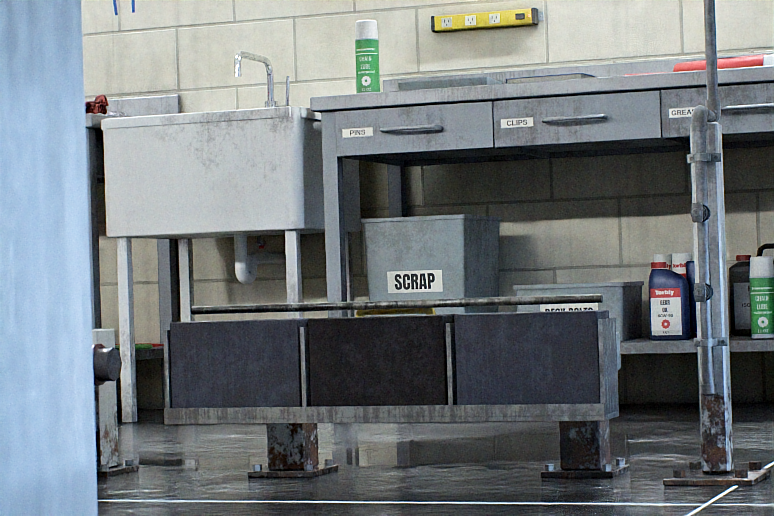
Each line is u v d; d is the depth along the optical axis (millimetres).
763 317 5169
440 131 5342
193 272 6282
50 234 473
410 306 3609
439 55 6003
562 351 3433
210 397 3662
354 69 6097
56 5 480
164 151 5642
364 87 5496
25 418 459
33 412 463
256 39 6210
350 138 5430
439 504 3311
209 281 6263
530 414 3439
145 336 6339
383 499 3417
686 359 5744
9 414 453
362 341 3560
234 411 3631
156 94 6328
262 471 3896
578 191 5855
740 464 3836
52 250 474
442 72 6000
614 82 5165
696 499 3259
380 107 5409
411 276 5478
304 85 6154
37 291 467
